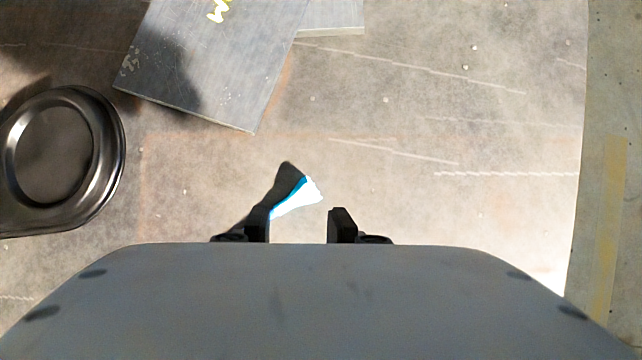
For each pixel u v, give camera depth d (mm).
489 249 279
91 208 302
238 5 304
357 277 72
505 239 279
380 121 298
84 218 303
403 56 304
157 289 64
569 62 293
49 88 327
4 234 308
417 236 285
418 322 54
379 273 75
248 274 72
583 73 291
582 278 1086
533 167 284
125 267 77
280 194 297
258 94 292
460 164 289
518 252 277
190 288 64
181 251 90
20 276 305
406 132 296
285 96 307
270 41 297
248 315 54
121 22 329
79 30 333
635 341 1045
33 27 338
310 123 302
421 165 291
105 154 295
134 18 329
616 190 1111
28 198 300
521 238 278
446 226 284
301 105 305
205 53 300
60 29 335
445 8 307
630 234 1090
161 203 303
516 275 83
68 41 332
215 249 93
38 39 336
